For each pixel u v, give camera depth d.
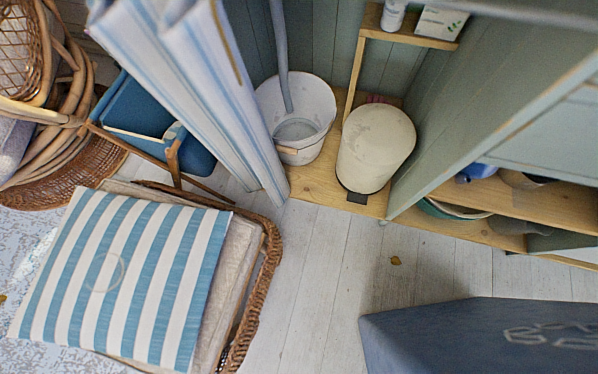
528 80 0.284
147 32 0.262
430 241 0.888
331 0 0.717
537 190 0.603
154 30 0.267
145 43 0.268
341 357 0.770
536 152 0.339
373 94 1.006
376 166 0.625
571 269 0.845
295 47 0.900
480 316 0.521
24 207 0.918
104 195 0.518
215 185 0.983
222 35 0.252
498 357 0.296
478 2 0.185
